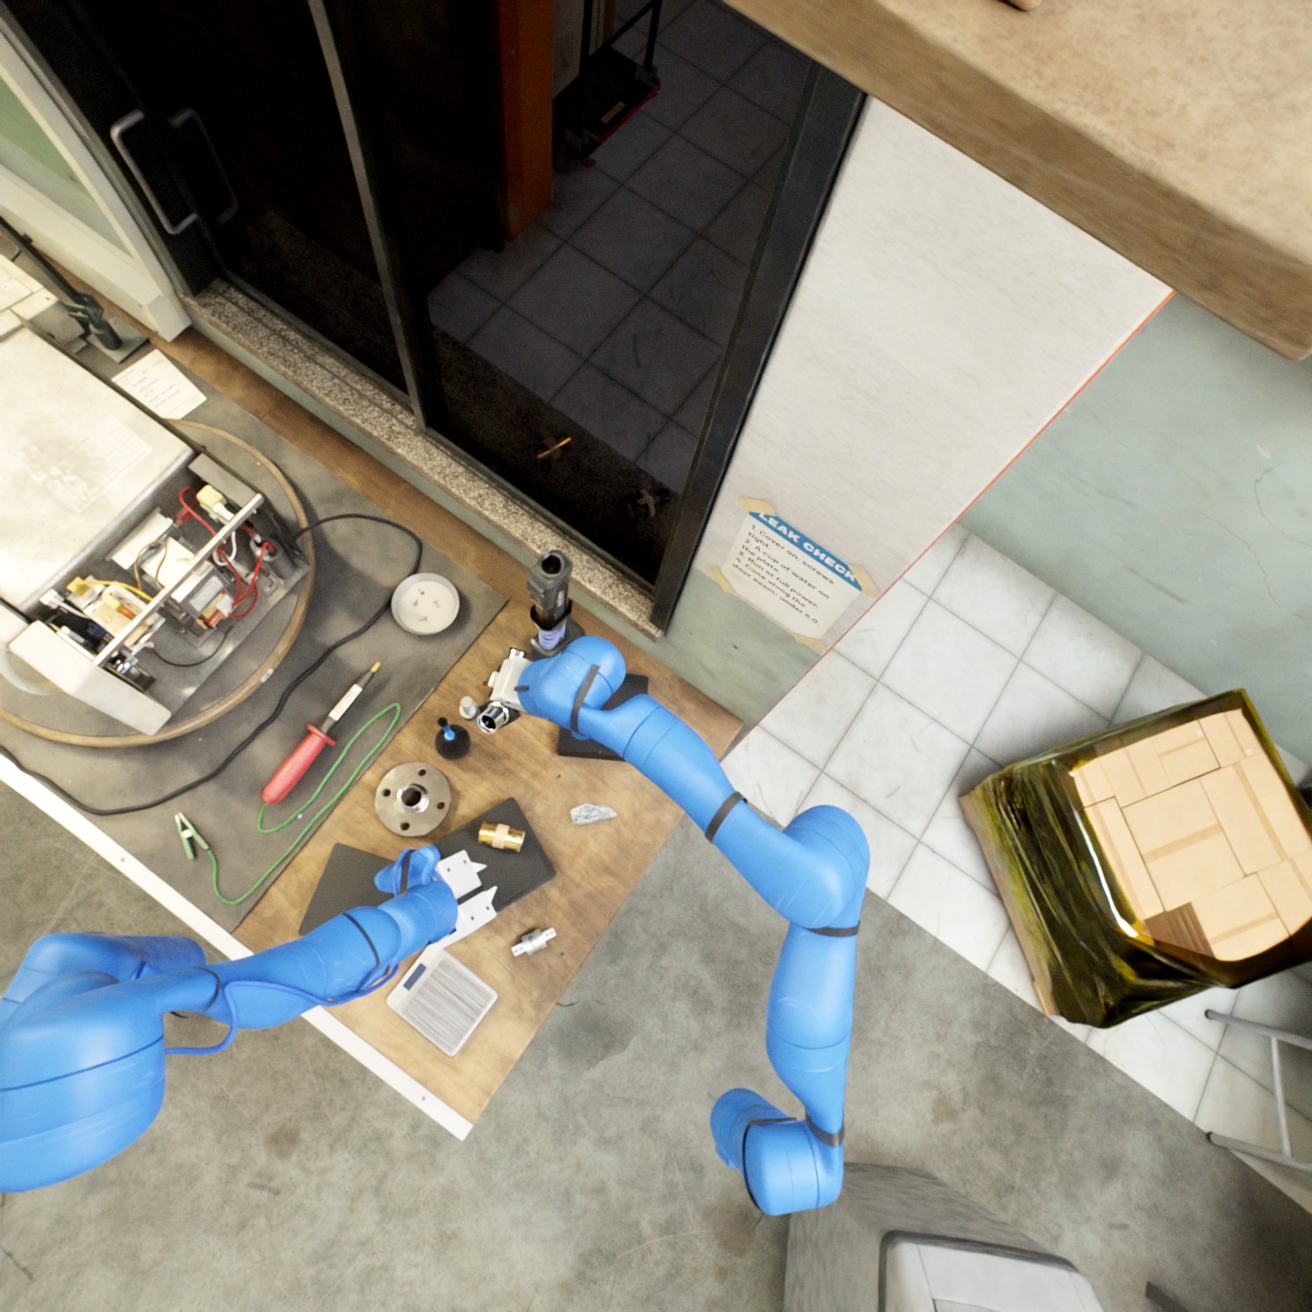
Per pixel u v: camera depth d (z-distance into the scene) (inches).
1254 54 7.37
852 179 21.60
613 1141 81.18
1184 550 88.65
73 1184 75.40
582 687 36.21
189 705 52.32
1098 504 90.95
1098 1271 83.21
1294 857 79.60
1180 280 7.47
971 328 23.01
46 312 57.75
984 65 7.09
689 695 58.61
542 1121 80.95
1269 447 74.12
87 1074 24.36
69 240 58.20
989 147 7.55
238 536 55.33
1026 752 98.73
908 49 7.31
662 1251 78.82
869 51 7.52
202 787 52.68
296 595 55.27
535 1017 51.26
